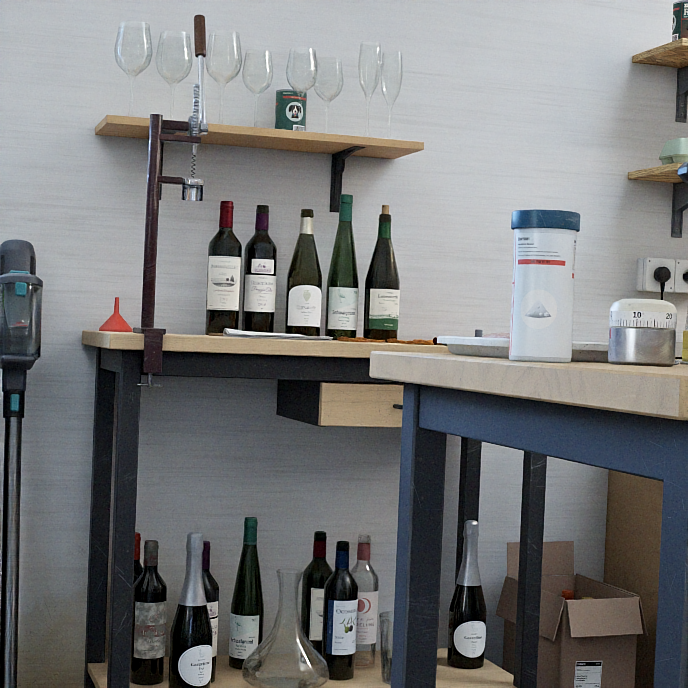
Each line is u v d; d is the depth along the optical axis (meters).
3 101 3.004
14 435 2.775
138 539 2.966
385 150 3.131
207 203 3.148
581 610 3.064
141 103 3.097
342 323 3.121
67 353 3.057
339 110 3.240
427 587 1.474
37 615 3.048
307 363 2.786
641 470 1.016
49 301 3.043
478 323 3.359
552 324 1.206
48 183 3.037
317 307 3.080
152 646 2.845
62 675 3.067
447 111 3.324
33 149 3.026
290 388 3.036
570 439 1.128
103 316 3.080
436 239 3.321
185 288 3.136
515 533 3.401
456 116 3.331
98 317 3.077
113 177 3.081
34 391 3.037
